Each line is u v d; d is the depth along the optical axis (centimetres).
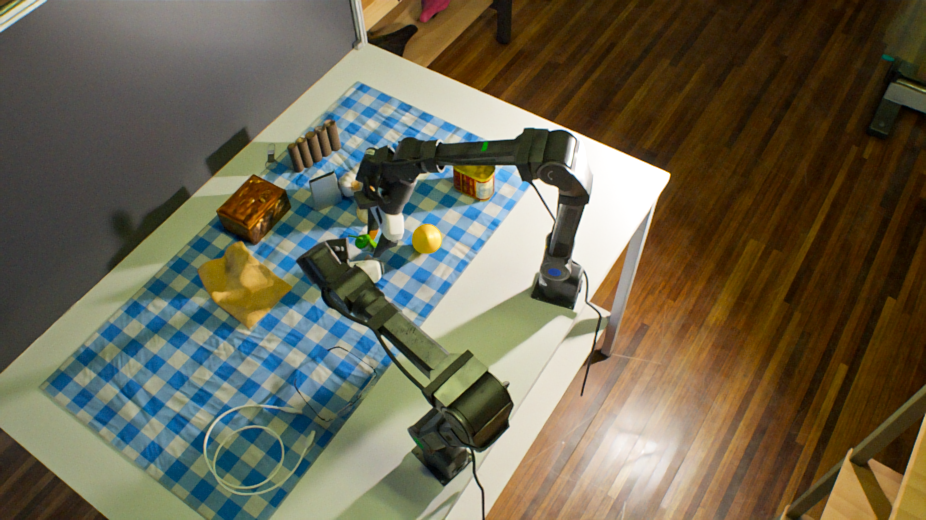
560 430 236.9
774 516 219.5
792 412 238.0
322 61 197.3
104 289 162.8
